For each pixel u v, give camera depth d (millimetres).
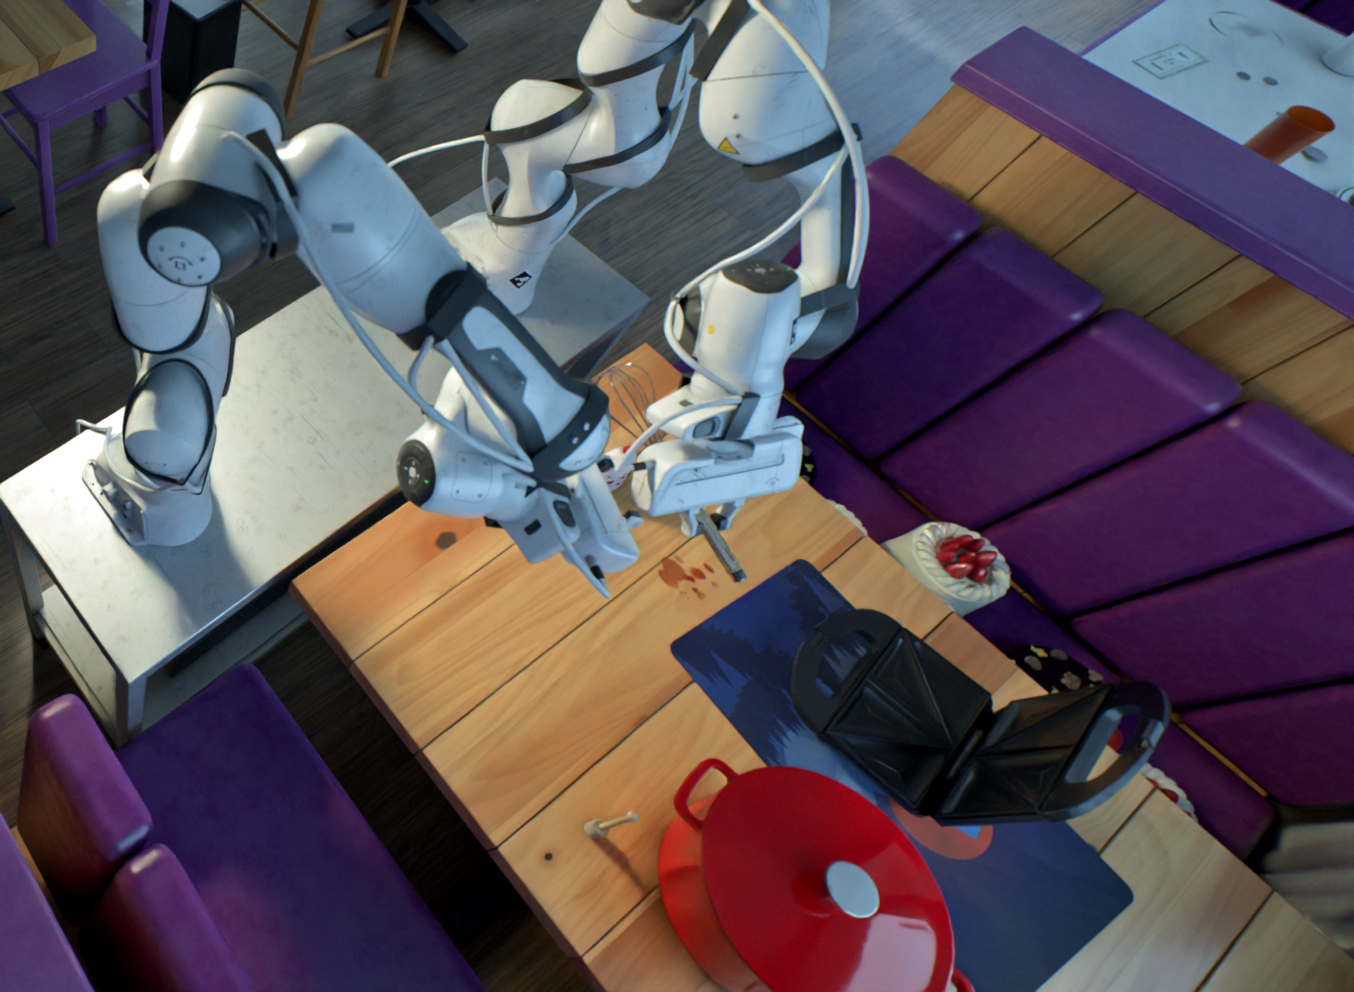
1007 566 1496
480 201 1700
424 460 902
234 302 2496
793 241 2607
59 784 958
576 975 1682
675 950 1047
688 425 968
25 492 1388
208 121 756
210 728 1462
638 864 1093
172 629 1277
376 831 1808
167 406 1005
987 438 1479
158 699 1722
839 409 1694
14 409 2319
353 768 1869
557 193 1372
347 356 1518
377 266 757
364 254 749
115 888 922
